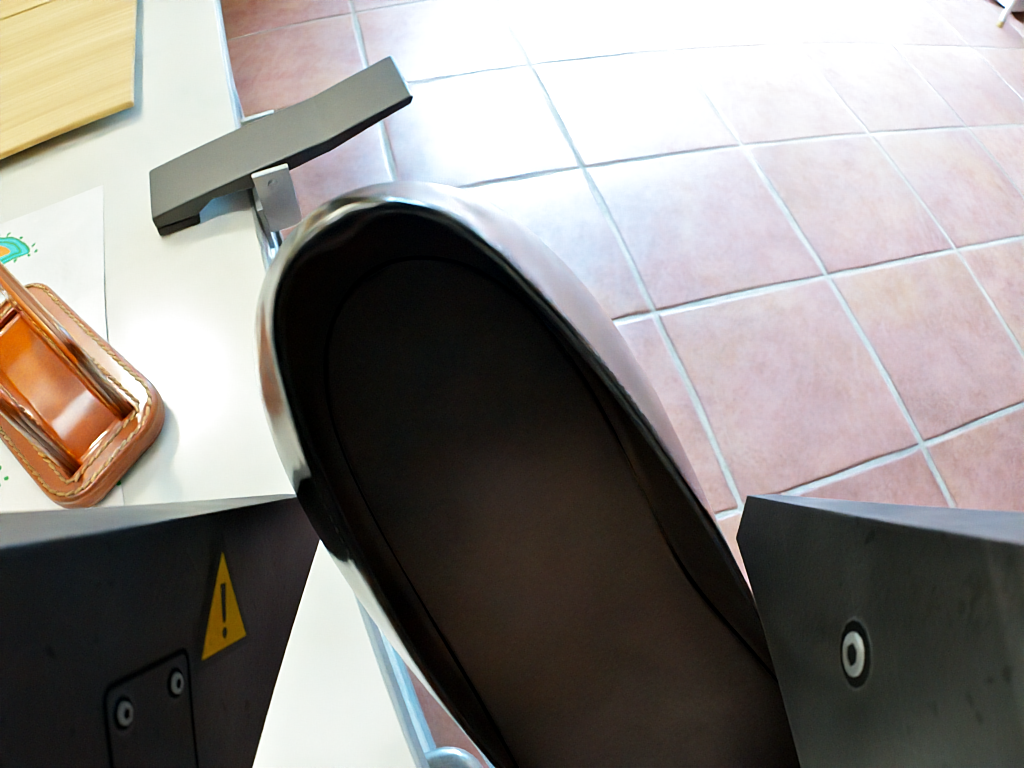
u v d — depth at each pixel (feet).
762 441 4.023
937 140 5.627
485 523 0.433
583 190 5.001
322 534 0.319
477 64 5.771
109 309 0.959
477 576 0.443
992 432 4.089
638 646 0.517
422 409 0.416
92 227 1.040
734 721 0.547
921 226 5.015
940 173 5.381
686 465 0.341
